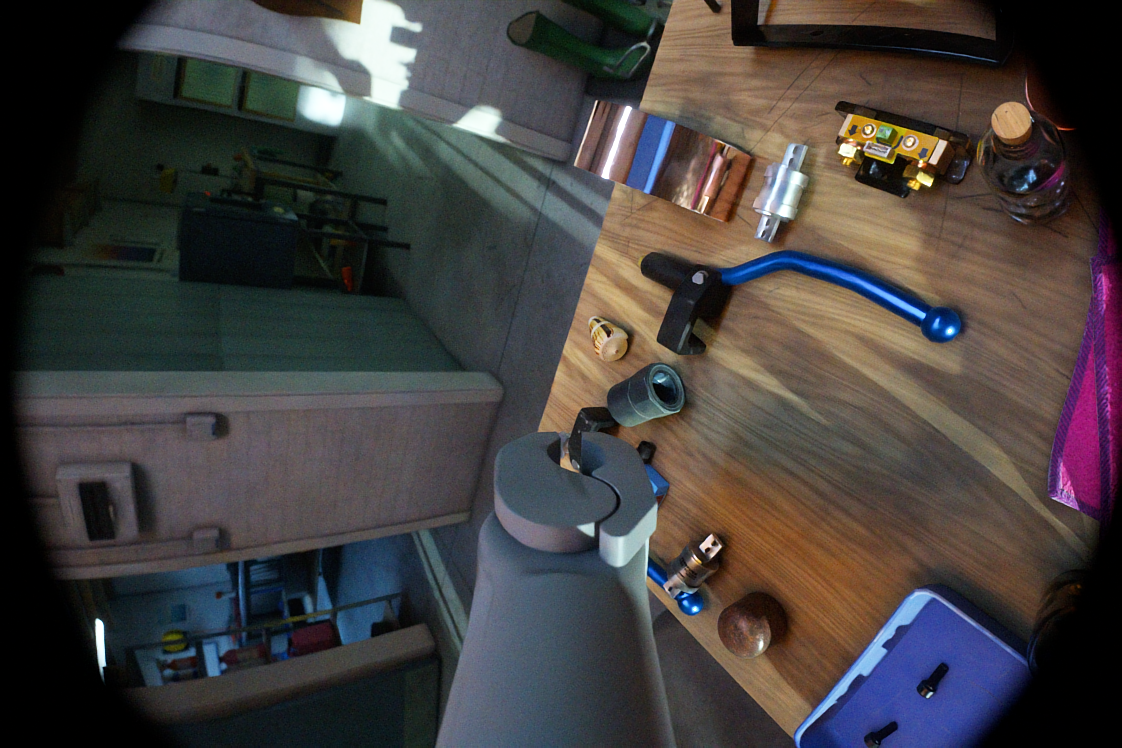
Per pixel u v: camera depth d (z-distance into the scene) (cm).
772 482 33.9
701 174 33.5
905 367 27.3
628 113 32.9
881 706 26.9
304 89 431.5
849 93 29.3
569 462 51.6
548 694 10.9
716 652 37.1
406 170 311.4
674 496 40.7
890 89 27.3
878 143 26.1
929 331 24.7
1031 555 21.7
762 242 34.6
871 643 25.5
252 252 251.2
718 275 35.1
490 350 223.9
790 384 33.0
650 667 13.3
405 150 314.2
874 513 28.5
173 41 100.1
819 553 31.1
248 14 108.0
